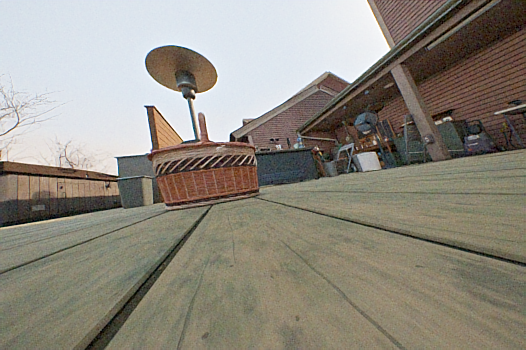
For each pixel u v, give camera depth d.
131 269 0.097
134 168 2.004
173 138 2.841
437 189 0.204
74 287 0.084
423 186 0.244
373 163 2.326
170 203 0.510
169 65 1.829
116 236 0.210
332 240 0.095
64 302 0.072
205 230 0.169
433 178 0.331
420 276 0.055
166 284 0.074
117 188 3.331
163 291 0.069
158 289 0.071
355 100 3.732
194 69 1.946
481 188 0.173
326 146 5.683
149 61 1.700
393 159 2.808
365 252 0.076
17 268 0.134
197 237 0.146
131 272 0.093
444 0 2.583
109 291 0.075
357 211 0.153
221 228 0.168
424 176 0.401
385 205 0.160
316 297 0.052
